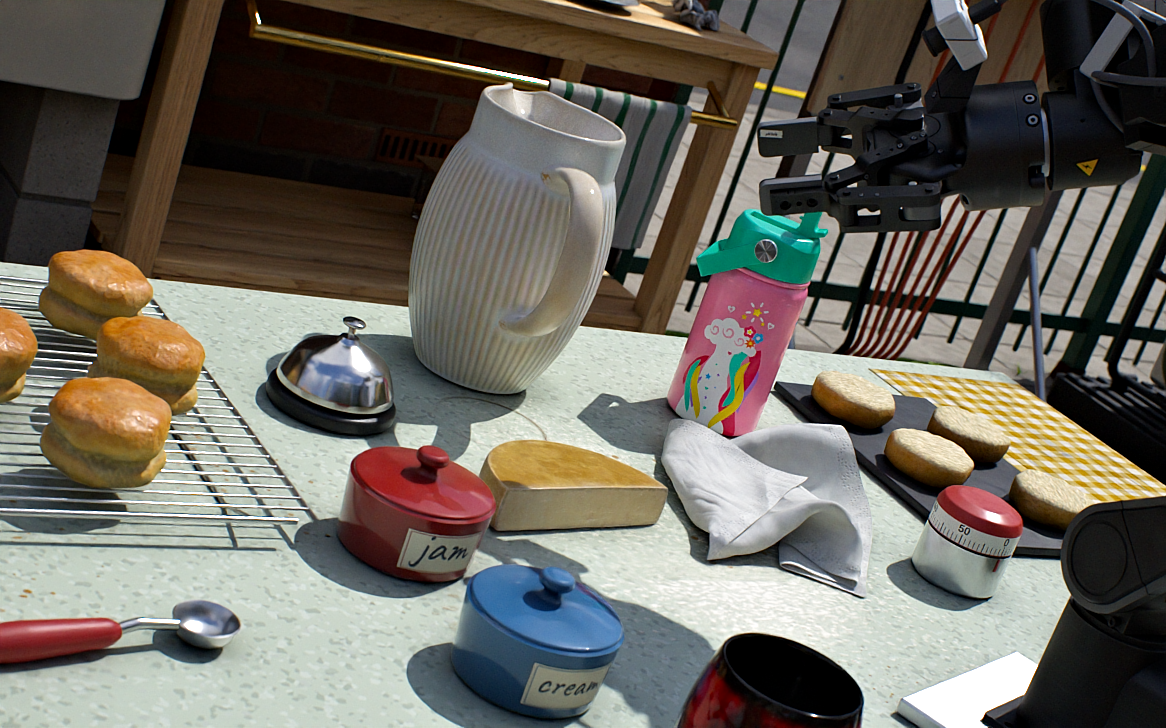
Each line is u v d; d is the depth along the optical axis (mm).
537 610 966
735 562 1226
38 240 2662
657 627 1104
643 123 2968
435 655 991
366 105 3447
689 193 3190
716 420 1422
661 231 3245
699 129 3181
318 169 3455
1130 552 1038
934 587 1297
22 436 1064
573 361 1477
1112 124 1110
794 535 1276
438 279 1311
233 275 2829
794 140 1187
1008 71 3776
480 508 1063
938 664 1185
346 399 1202
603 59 2991
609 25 2927
